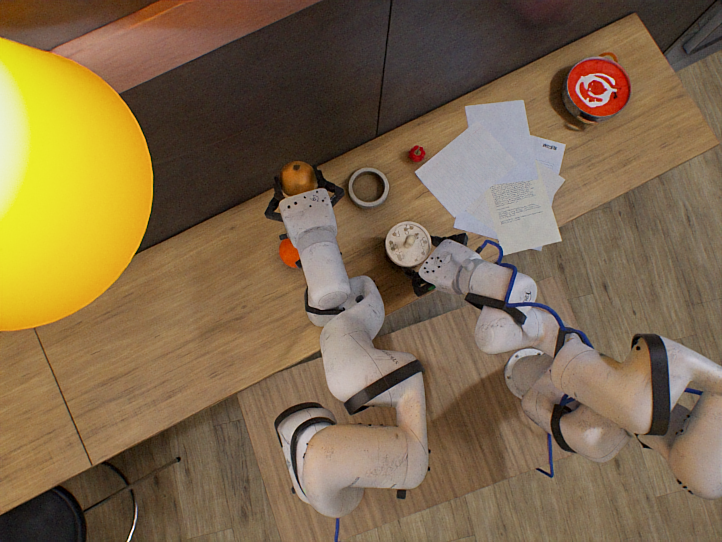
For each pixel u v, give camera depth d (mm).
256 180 1224
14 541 1517
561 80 1355
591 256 2368
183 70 748
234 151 1043
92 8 581
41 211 414
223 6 646
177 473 2217
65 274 472
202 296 1266
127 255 522
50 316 511
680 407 857
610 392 778
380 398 781
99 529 2182
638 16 1435
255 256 1281
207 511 2195
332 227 1027
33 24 565
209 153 1002
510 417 1301
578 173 1317
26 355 1242
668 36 1748
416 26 938
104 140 473
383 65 1022
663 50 1879
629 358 789
